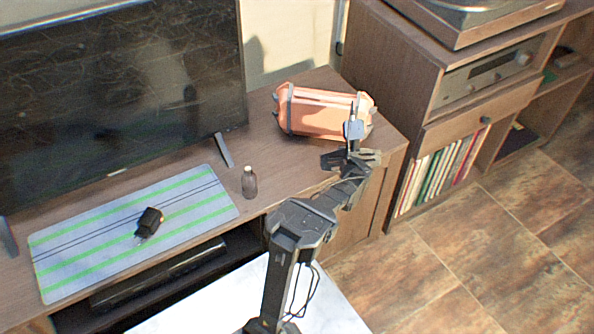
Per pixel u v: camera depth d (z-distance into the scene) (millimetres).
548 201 1884
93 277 984
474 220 1812
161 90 1019
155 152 1136
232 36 1023
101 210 1101
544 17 1289
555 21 1276
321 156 1092
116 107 987
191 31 958
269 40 1416
